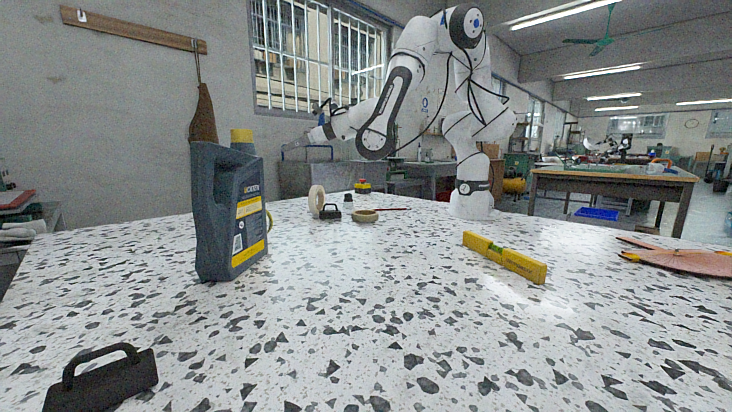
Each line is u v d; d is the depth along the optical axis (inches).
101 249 26.38
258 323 15.45
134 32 66.41
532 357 13.08
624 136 158.99
